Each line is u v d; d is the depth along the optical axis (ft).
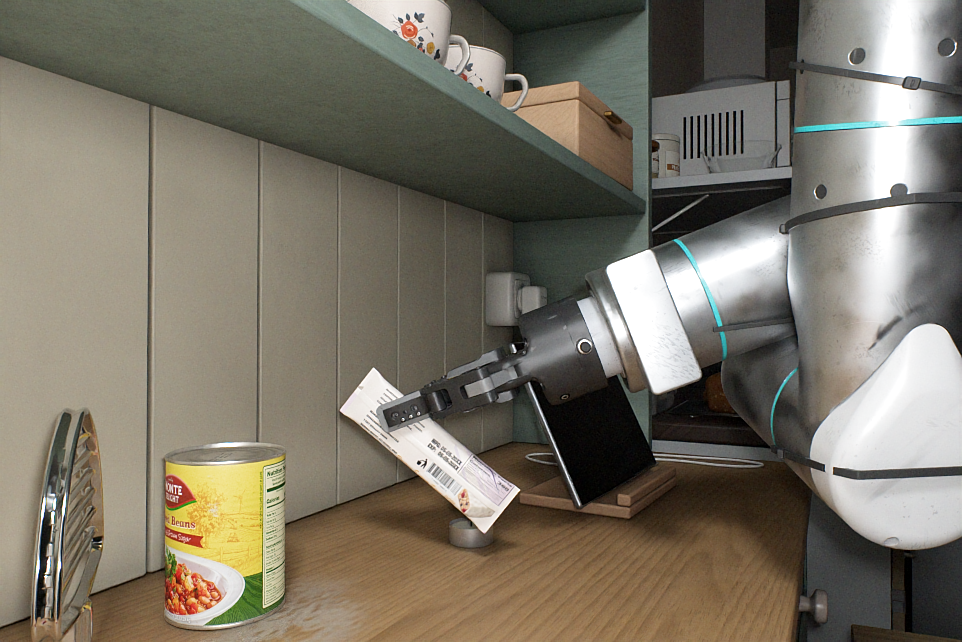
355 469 2.488
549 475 2.905
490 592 1.634
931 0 1.150
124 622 1.465
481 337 3.386
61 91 1.541
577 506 2.198
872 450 1.272
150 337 1.751
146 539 1.747
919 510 1.295
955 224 1.223
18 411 1.458
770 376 1.635
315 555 1.893
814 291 1.356
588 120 2.682
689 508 2.386
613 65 3.509
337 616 1.493
